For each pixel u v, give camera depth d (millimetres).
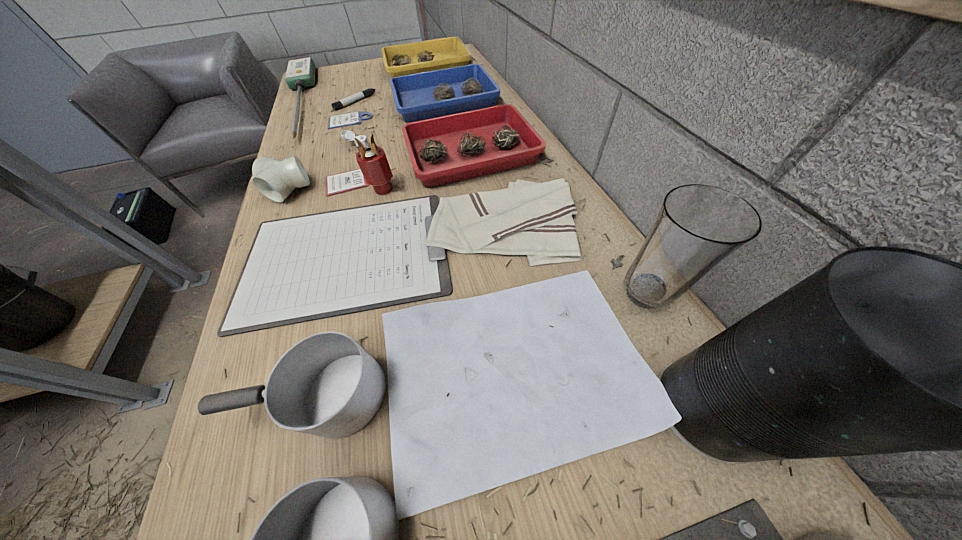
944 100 176
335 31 2057
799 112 240
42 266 1646
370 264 432
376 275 419
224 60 1466
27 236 1809
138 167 2233
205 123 1571
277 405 270
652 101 375
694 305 370
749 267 312
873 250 167
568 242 432
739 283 327
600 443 284
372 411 301
